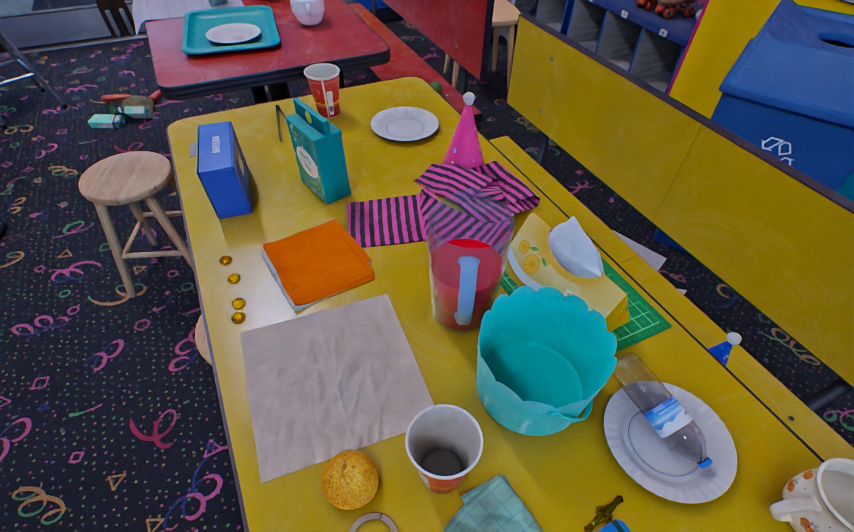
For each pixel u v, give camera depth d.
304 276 0.798
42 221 2.008
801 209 0.842
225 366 0.684
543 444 0.614
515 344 0.718
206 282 0.795
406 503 0.561
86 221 2.014
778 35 1.358
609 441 0.604
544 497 0.569
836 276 0.826
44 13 3.081
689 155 1.014
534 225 0.772
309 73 1.133
